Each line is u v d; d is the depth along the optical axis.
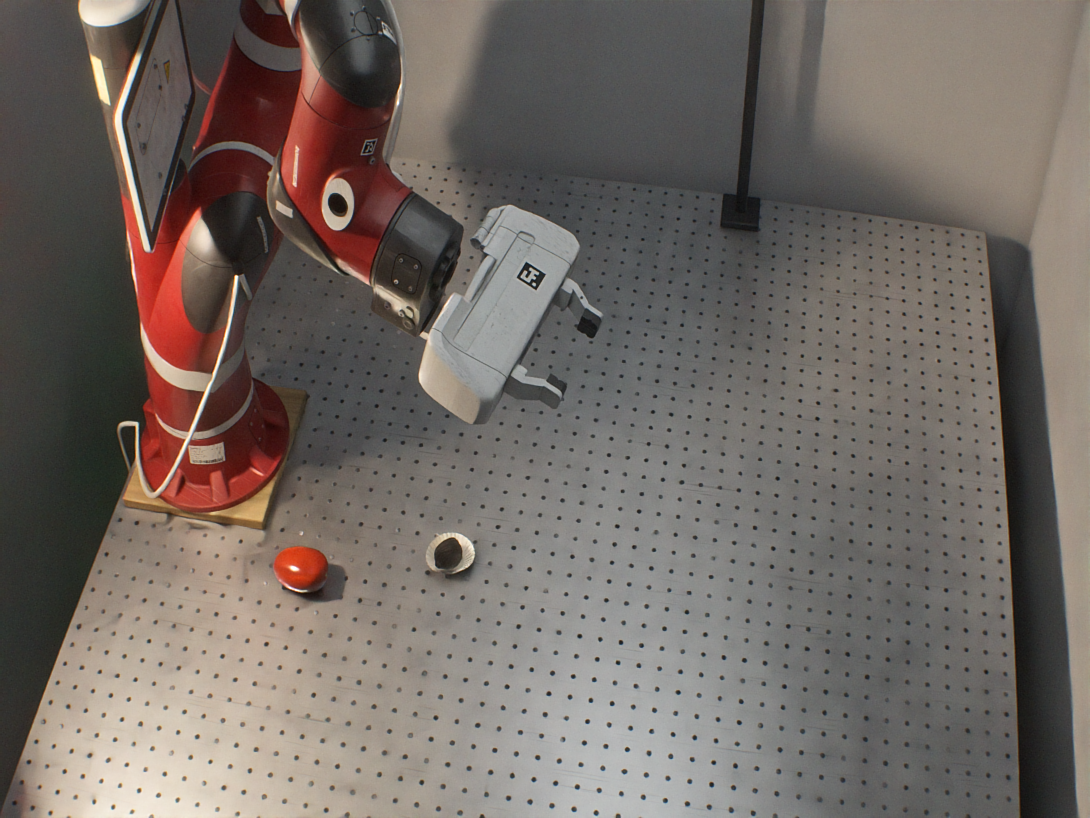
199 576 1.668
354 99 1.093
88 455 2.175
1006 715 1.529
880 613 1.617
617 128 2.087
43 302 1.965
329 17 1.091
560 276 1.207
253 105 1.578
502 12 1.985
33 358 1.950
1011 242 2.082
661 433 1.797
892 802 1.462
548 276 1.202
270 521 1.719
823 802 1.466
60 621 2.115
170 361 1.578
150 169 1.391
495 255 1.197
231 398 1.660
